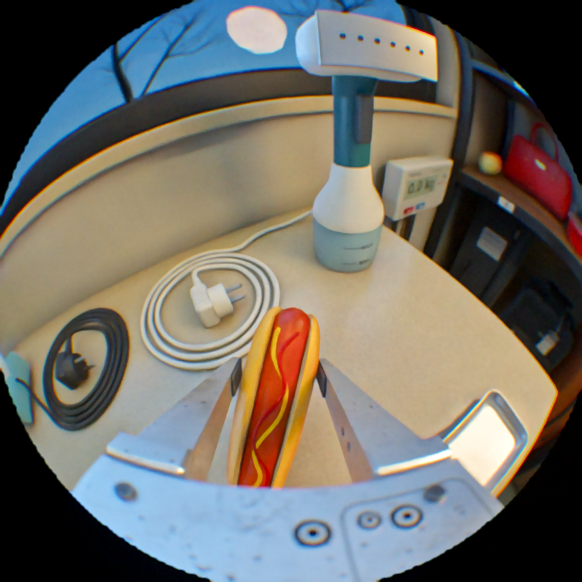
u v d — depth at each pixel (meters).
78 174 0.195
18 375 0.157
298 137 0.344
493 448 0.141
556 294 0.554
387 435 0.075
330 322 0.263
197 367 0.226
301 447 0.177
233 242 0.376
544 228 0.367
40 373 0.211
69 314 0.292
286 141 0.339
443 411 0.182
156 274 0.338
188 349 0.243
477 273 0.759
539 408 0.149
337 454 0.170
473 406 0.178
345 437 0.090
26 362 0.198
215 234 0.388
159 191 0.293
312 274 0.315
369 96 0.165
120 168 0.240
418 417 0.183
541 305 0.541
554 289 0.547
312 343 0.146
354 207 0.251
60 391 0.199
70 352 0.220
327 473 0.160
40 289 0.248
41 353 0.236
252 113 0.269
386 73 0.134
